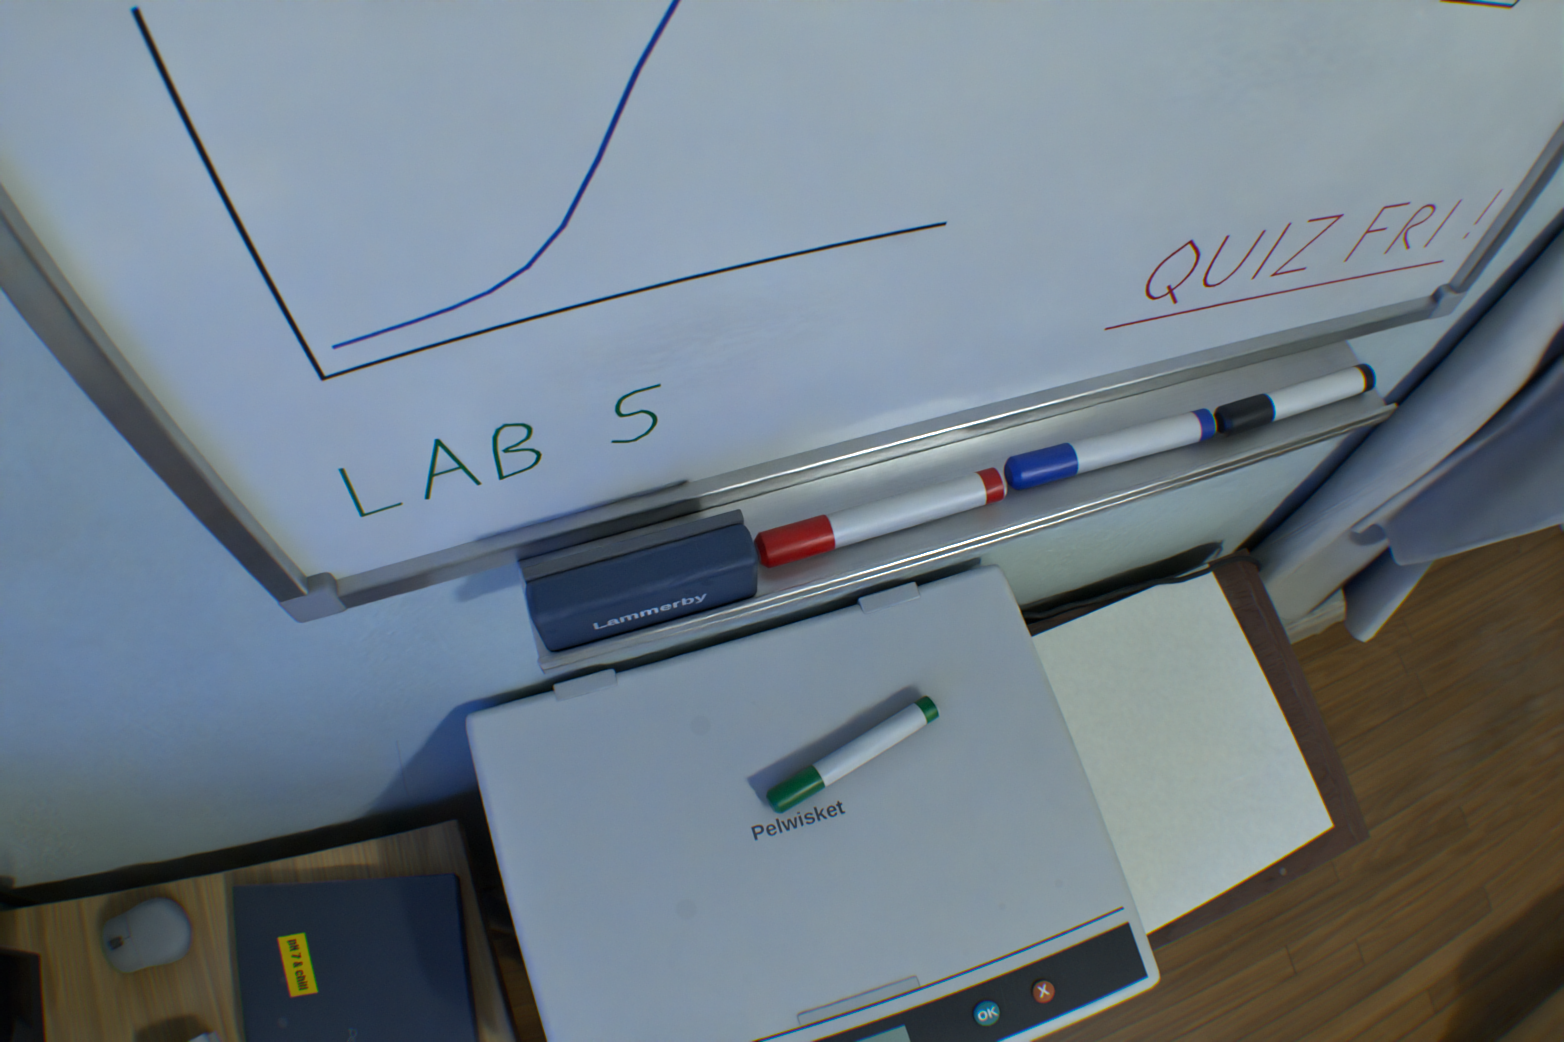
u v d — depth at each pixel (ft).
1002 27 0.978
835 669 2.296
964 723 2.242
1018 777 2.186
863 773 2.191
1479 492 2.471
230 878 2.694
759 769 2.192
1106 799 2.655
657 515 1.653
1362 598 3.283
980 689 2.278
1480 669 5.556
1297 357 1.856
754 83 0.966
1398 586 3.063
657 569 1.477
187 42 0.694
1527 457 2.235
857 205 1.180
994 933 2.031
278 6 0.704
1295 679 2.829
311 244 0.956
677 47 0.896
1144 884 2.545
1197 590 2.936
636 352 1.307
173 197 0.829
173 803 2.348
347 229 0.957
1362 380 1.777
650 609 1.518
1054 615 3.207
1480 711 5.425
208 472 1.188
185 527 1.340
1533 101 1.314
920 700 2.219
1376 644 5.645
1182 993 4.751
